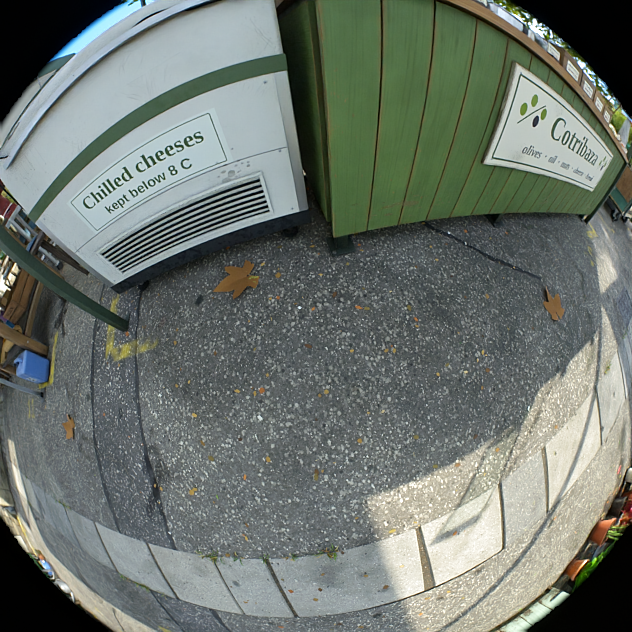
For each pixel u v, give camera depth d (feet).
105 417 2.031
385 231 2.702
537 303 2.165
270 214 2.175
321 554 1.428
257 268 2.628
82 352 2.435
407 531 1.446
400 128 1.245
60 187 0.829
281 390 2.088
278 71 0.914
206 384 2.153
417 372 2.044
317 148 1.675
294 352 2.217
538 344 1.970
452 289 2.337
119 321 2.327
